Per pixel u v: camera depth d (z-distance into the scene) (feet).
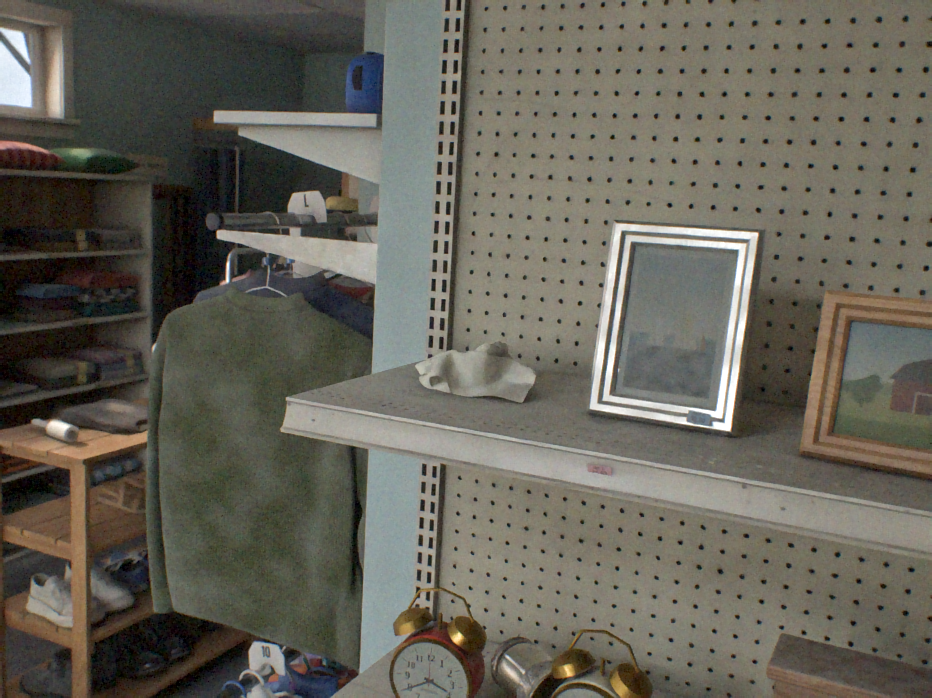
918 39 3.296
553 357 4.043
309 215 5.685
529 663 3.663
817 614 3.686
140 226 16.067
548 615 4.204
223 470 5.668
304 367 5.331
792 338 3.601
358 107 5.349
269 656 5.905
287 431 3.253
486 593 4.338
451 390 3.442
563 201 3.938
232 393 5.578
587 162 3.872
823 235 3.508
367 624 4.862
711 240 3.116
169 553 5.919
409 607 3.579
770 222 3.585
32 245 14.580
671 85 3.686
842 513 2.505
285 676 6.375
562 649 4.194
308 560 5.541
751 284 3.040
